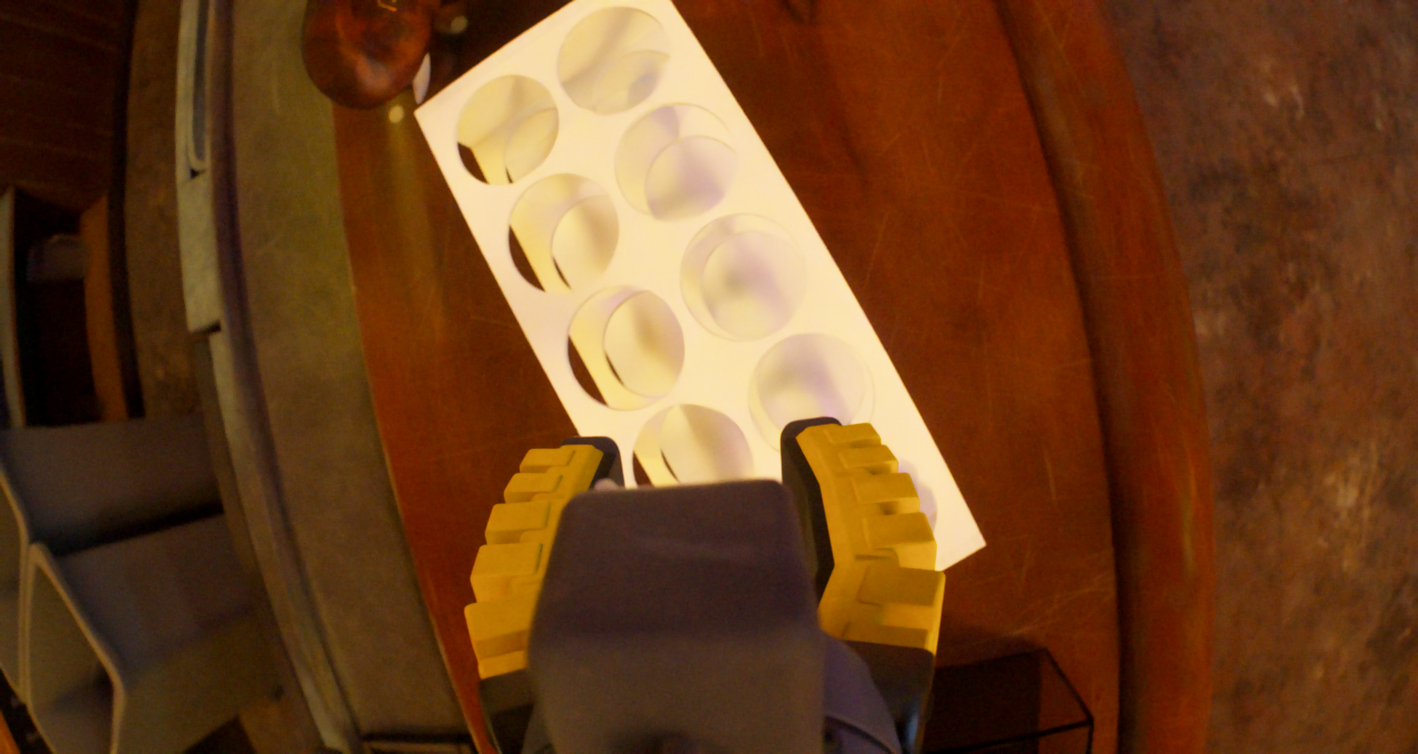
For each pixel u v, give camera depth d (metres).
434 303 0.351
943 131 0.316
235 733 1.628
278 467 0.397
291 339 0.392
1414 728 1.145
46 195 1.307
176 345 1.600
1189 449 0.284
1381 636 1.195
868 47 0.319
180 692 0.855
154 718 0.792
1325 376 1.228
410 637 0.389
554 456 0.157
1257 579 1.269
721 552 0.062
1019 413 0.317
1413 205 1.149
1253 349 1.259
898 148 0.319
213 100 0.380
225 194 0.390
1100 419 0.312
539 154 0.335
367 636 0.394
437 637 0.361
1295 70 1.201
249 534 0.682
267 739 1.626
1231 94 1.238
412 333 0.353
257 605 0.685
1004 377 0.317
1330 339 1.223
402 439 0.357
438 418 0.353
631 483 0.248
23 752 0.774
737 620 0.054
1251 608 1.272
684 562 0.061
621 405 0.296
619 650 0.052
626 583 0.059
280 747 1.620
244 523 0.681
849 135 0.322
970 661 0.324
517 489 0.145
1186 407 0.283
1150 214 0.282
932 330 0.321
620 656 0.052
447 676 0.387
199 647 0.872
